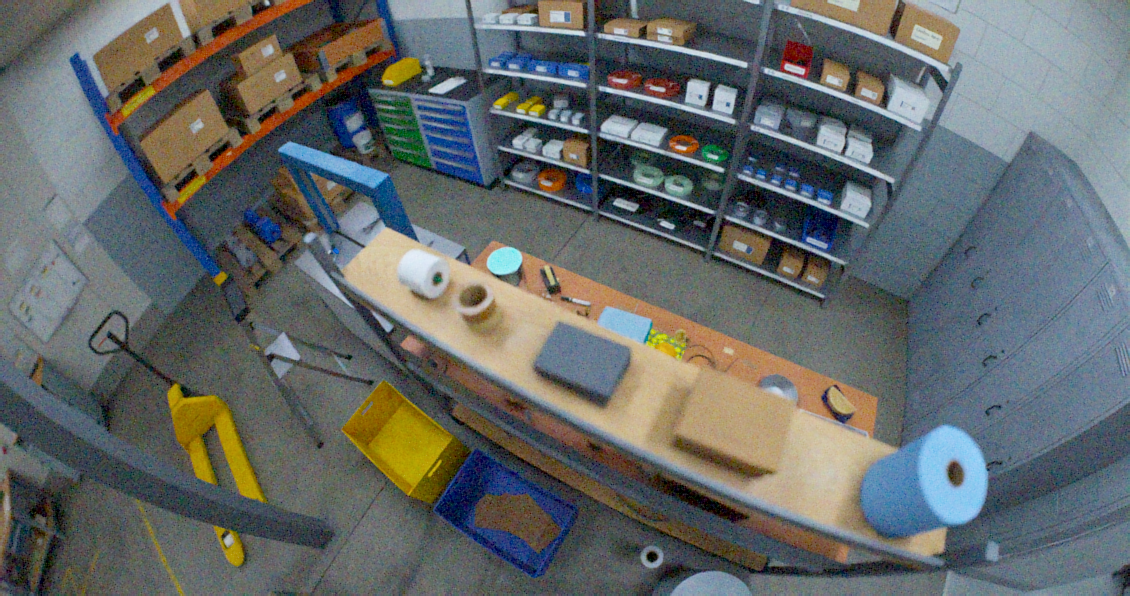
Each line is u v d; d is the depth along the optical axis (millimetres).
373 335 2016
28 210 903
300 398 2322
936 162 1949
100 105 1077
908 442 1967
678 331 1607
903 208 2312
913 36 1268
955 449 565
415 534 1844
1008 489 1081
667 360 973
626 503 1799
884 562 766
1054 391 899
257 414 2213
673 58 2447
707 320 2723
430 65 3222
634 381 940
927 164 1997
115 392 2110
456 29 3024
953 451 563
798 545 1096
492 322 1018
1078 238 916
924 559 562
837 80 1646
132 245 2170
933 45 1232
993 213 1719
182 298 2891
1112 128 836
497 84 3077
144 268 2362
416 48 3389
